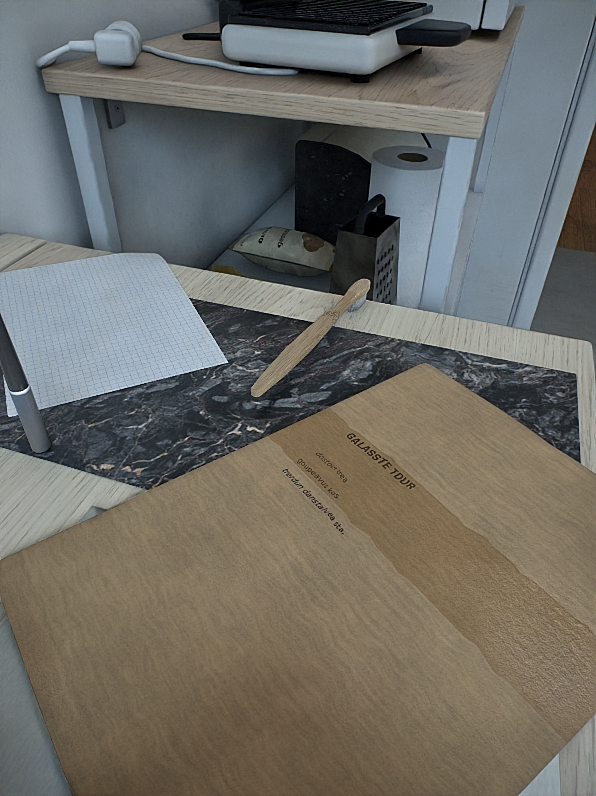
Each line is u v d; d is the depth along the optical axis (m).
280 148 1.248
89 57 0.623
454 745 0.220
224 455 0.343
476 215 1.233
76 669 0.239
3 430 0.356
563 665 0.245
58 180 0.637
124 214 0.766
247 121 1.062
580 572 0.279
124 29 0.568
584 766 0.220
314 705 0.230
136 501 0.309
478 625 0.258
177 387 0.392
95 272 0.517
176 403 0.379
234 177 1.062
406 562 0.282
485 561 0.282
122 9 0.675
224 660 0.244
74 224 0.678
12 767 0.215
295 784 0.205
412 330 0.455
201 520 0.300
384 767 0.213
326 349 0.430
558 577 0.276
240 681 0.237
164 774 0.206
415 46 0.618
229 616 0.259
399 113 0.490
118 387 0.390
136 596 0.265
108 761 0.211
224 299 0.486
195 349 0.426
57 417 0.366
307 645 0.250
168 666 0.241
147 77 0.549
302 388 0.393
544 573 0.278
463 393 0.385
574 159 1.353
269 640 0.251
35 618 0.257
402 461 0.334
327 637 0.253
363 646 0.250
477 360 0.423
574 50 1.230
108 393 0.386
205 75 0.560
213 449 0.346
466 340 0.446
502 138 1.375
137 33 0.583
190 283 0.507
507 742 0.222
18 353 0.418
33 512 0.308
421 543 0.291
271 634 0.254
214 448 0.347
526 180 1.413
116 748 0.215
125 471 0.331
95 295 0.485
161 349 0.425
